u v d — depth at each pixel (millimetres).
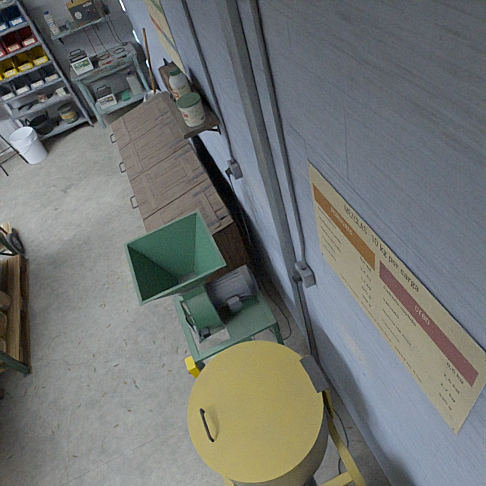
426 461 1301
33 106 5118
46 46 4896
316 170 1018
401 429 1421
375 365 1362
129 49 4978
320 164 988
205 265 2081
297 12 744
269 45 952
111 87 5497
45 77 4927
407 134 593
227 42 1163
